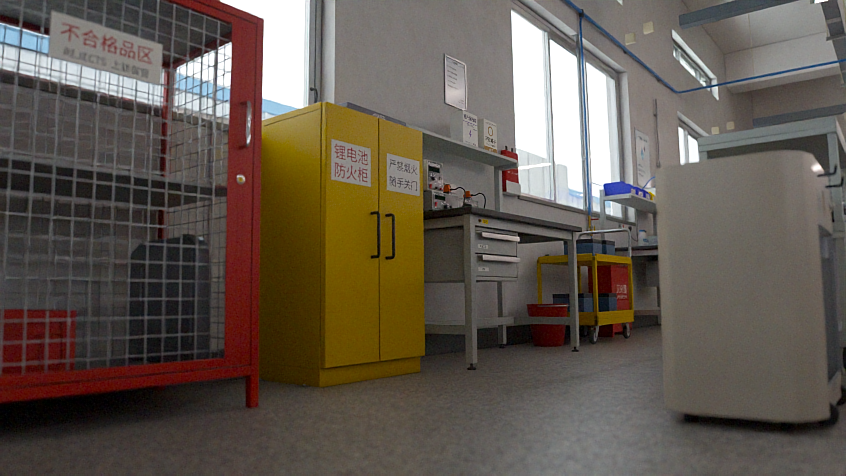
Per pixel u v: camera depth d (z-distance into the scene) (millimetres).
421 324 2747
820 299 1425
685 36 8517
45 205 2018
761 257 1434
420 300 2753
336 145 2417
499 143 4330
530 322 3871
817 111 7287
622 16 6530
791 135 2000
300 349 2384
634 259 5964
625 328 4651
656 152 7065
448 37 3935
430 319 3586
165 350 1913
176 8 1895
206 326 1854
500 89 4397
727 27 9376
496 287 4166
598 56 6087
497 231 3109
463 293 3862
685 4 8635
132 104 2265
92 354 2103
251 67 1953
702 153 2183
